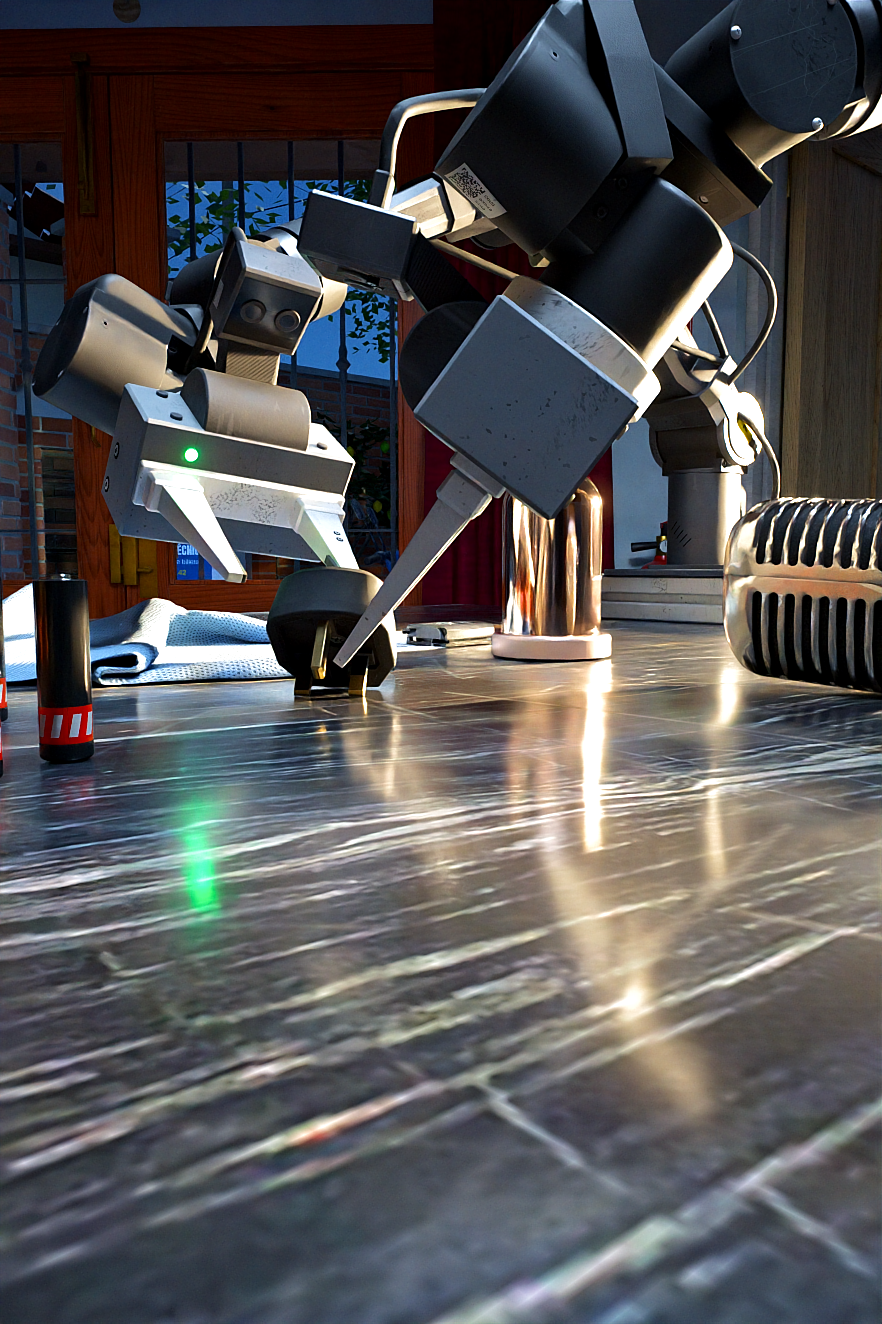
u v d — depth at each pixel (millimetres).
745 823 211
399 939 147
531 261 406
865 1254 80
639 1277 77
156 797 235
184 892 167
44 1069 109
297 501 520
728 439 882
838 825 209
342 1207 86
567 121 343
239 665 465
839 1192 88
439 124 2163
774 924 152
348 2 2239
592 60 354
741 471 914
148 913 157
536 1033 117
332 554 485
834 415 2449
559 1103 102
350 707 378
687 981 132
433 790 242
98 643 550
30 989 129
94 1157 93
